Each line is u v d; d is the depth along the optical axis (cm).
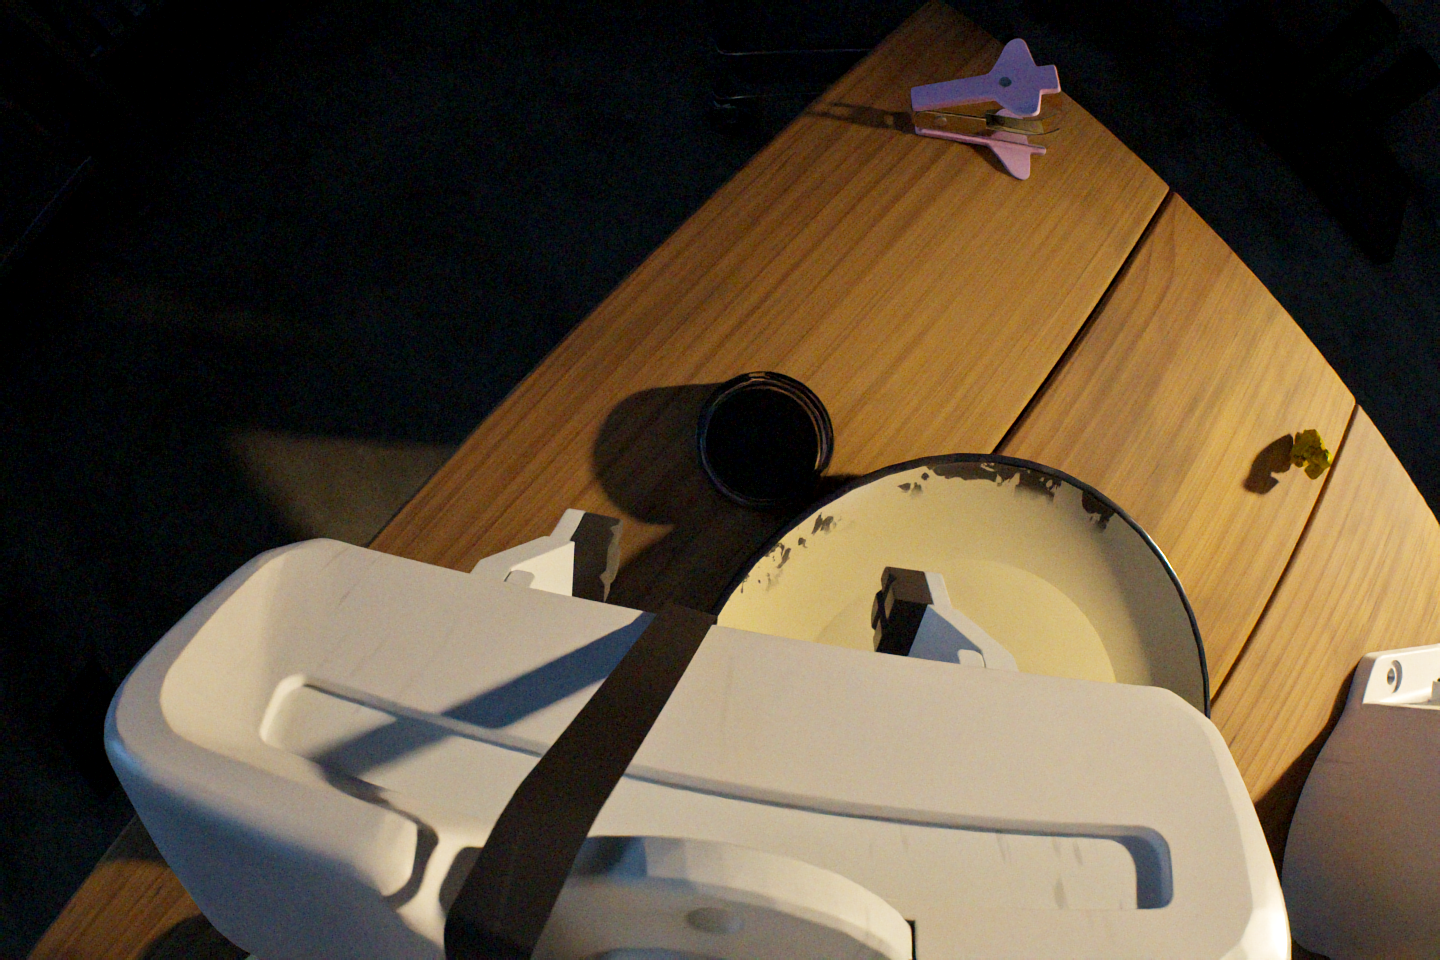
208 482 103.7
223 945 22.4
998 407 25.6
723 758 9.8
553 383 26.2
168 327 108.9
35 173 93.1
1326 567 23.9
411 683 10.5
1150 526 24.6
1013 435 25.5
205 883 7.8
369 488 102.9
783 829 9.0
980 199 27.2
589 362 26.3
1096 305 26.9
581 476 25.6
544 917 6.3
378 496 102.6
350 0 120.7
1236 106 111.6
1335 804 20.0
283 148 114.4
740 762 9.8
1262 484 24.7
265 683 9.9
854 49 90.2
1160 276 26.5
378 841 6.8
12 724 96.7
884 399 25.8
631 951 7.3
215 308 109.1
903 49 28.7
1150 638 22.8
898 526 24.0
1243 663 23.4
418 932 6.7
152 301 110.0
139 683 8.6
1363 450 24.8
